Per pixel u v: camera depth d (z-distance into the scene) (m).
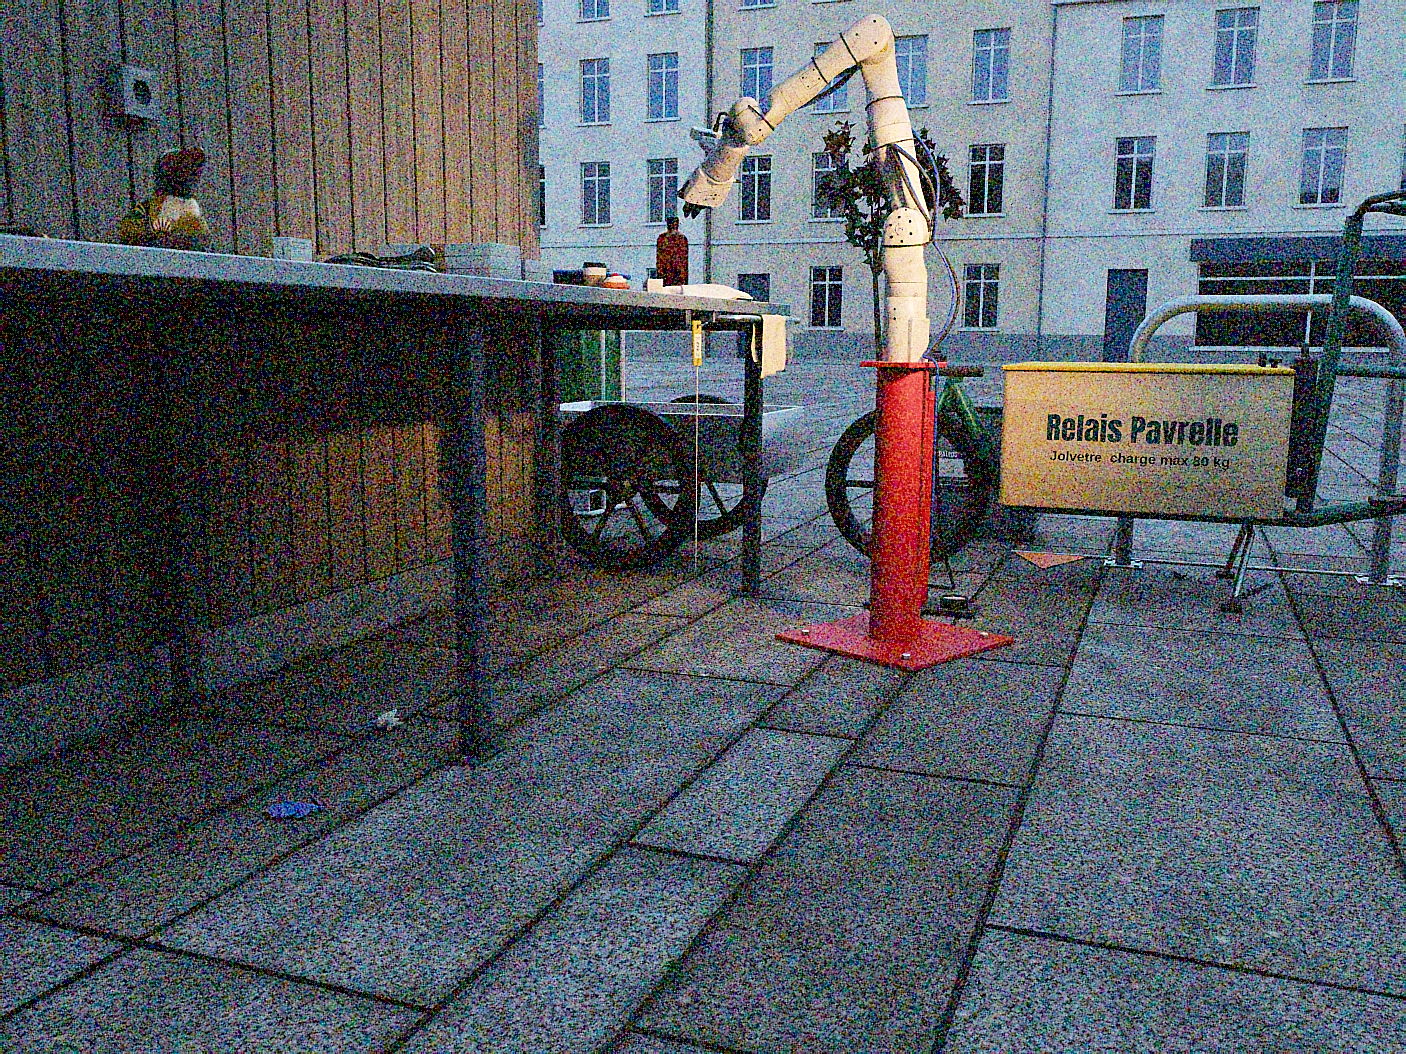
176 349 2.179
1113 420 3.209
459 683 2.042
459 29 3.079
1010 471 3.323
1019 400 3.288
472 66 3.145
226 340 2.397
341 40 2.660
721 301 2.806
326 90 2.625
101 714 2.174
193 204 1.508
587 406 4.309
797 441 4.009
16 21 1.929
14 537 1.985
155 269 1.260
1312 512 3.325
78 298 2.054
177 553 2.220
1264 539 4.409
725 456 3.623
